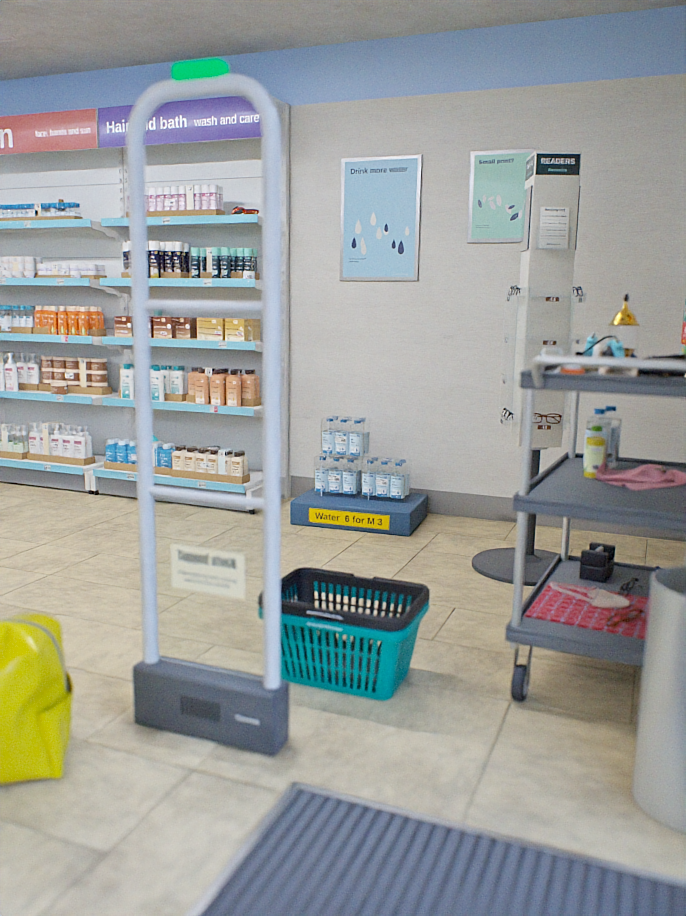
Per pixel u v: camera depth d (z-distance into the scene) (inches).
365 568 127.98
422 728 79.45
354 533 147.74
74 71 176.38
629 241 141.36
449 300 154.87
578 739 77.93
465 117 148.07
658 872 59.59
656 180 138.16
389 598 92.34
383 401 163.32
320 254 163.00
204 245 170.14
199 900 55.74
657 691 64.32
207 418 177.05
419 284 156.51
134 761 72.82
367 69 153.19
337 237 161.07
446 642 100.11
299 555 134.07
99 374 177.79
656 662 64.29
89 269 173.06
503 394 154.08
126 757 73.44
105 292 181.37
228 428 175.50
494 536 147.43
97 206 178.32
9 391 180.89
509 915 54.85
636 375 80.76
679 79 134.34
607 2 131.66
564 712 83.13
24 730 67.53
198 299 172.86
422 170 152.59
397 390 161.82
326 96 157.02
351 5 134.98
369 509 147.37
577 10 135.39
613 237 142.21
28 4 137.17
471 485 159.46
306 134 159.84
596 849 62.02
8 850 60.70
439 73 148.43
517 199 146.65
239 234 166.71
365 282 160.49
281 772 71.51
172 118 158.78
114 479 171.41
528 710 83.41
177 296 174.65
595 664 94.60
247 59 161.73
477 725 80.21
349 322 163.16
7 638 68.42
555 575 102.09
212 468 161.65
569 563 107.06
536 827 64.53
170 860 59.93
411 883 57.73
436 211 152.92
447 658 95.50
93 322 174.60
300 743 76.32
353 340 163.50
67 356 183.70
